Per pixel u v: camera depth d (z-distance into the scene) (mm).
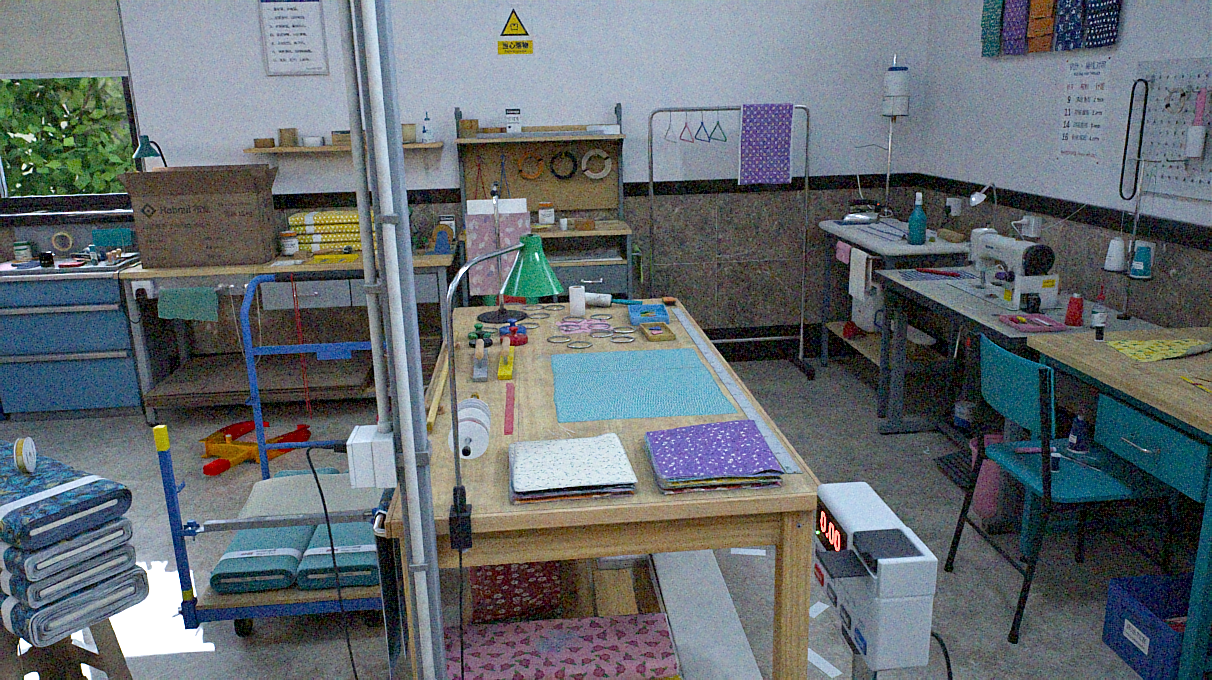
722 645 2188
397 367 1504
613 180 5032
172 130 4785
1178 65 3108
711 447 1879
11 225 4756
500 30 4812
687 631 2249
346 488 3103
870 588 1216
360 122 1441
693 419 2163
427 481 1593
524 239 1728
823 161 5168
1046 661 2518
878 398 4415
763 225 5212
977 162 4557
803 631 1857
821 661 2542
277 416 4664
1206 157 3001
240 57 4724
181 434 4442
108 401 4666
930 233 4537
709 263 5240
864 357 5433
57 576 1895
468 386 2457
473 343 2831
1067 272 3805
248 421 4437
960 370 3541
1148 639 2401
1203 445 2176
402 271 1489
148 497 3731
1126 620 2488
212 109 4777
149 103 4739
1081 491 2520
